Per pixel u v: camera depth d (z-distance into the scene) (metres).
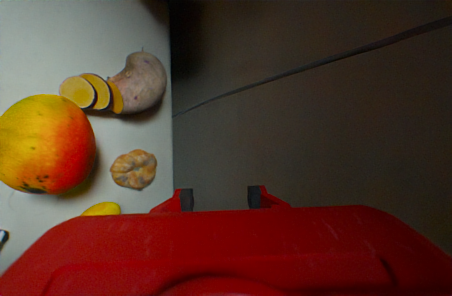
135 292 0.077
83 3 0.312
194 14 0.456
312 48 0.271
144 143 0.429
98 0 0.323
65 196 0.357
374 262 0.086
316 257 0.089
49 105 0.253
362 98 0.236
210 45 0.430
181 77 0.539
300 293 0.071
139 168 0.435
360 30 0.228
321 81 0.268
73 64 0.321
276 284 0.078
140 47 0.379
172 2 0.518
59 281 0.083
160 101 0.430
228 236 0.100
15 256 0.331
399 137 0.216
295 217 0.112
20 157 0.226
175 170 0.653
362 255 0.088
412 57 0.199
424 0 0.188
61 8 0.297
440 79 0.187
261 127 0.357
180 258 0.089
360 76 0.234
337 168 0.269
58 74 0.313
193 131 0.533
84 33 0.321
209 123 0.474
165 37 0.405
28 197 0.324
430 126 0.197
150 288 0.078
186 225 0.109
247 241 0.096
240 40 0.364
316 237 0.097
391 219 0.104
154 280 0.082
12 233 0.322
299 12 0.277
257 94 0.353
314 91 0.277
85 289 0.079
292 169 0.322
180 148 0.604
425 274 0.074
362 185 0.249
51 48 0.301
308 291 0.072
